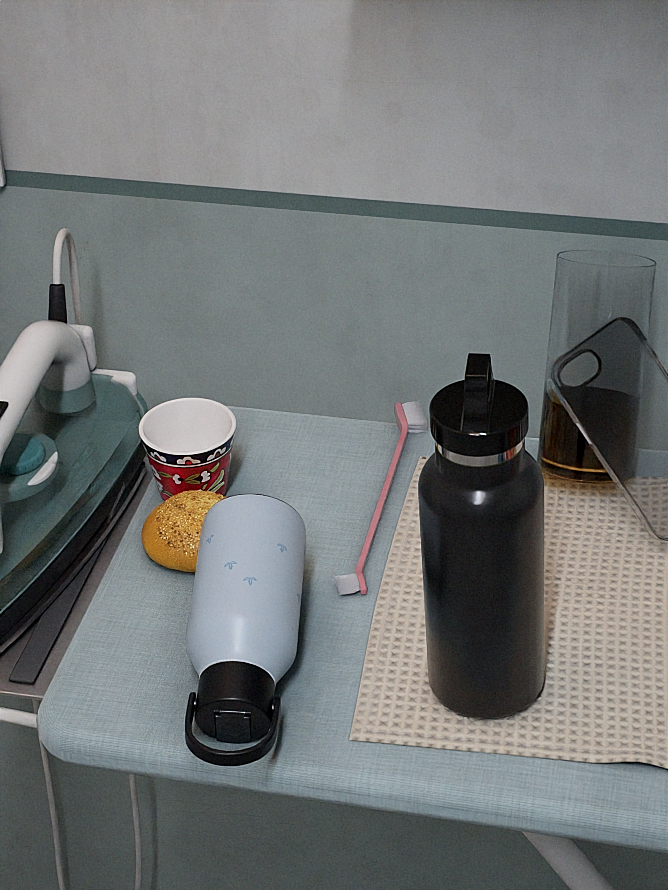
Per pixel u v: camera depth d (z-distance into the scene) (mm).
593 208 1295
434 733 1078
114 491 1281
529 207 1305
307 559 1219
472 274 1349
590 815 1027
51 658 1176
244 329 1424
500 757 1062
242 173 1341
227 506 1134
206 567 1109
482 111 1269
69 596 1223
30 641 1186
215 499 1220
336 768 1059
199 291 1412
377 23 1247
